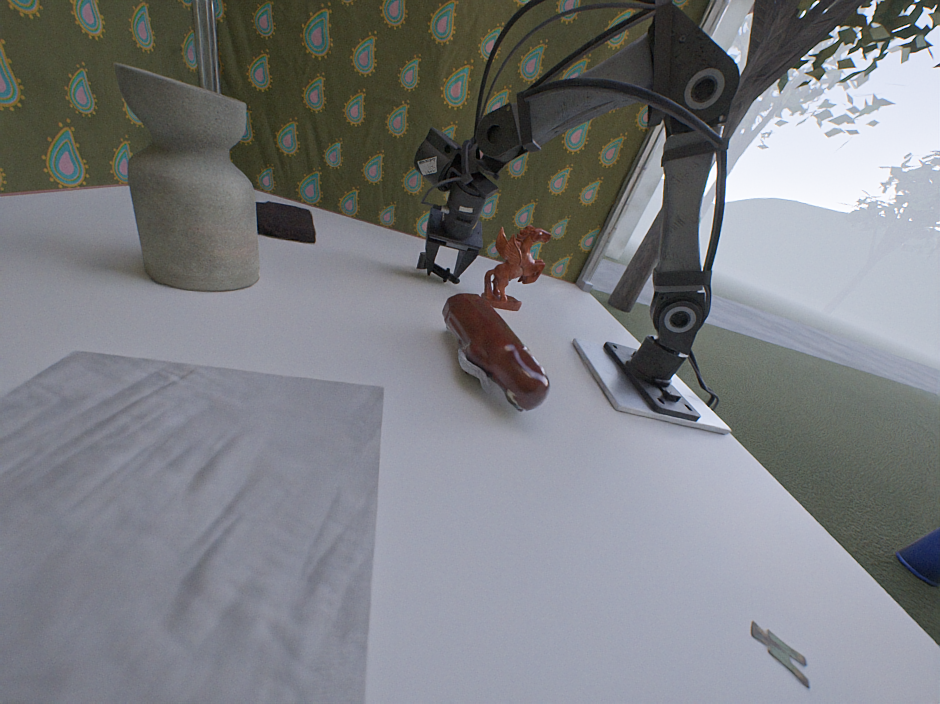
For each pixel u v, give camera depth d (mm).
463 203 515
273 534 189
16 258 329
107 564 155
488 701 156
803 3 2640
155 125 302
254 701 134
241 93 739
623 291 3826
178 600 153
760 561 282
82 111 498
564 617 198
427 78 741
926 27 2632
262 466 221
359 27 690
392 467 253
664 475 345
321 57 713
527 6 375
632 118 797
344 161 821
